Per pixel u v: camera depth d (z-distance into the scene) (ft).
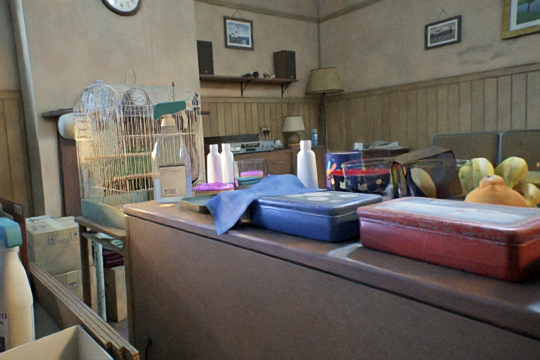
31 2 9.339
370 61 15.341
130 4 10.673
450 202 1.728
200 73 12.751
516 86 11.944
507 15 11.937
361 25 15.529
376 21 15.048
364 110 15.650
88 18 10.087
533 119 11.717
